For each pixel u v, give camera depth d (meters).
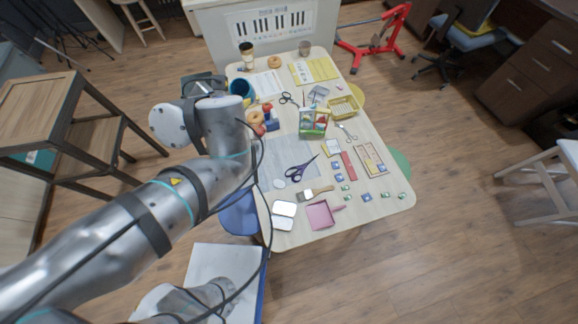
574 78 1.272
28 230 1.271
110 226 0.233
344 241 1.327
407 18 2.343
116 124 1.152
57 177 1.001
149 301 0.477
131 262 0.236
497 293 1.185
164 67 2.152
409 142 1.680
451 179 1.522
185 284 0.849
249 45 1.187
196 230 1.369
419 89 1.963
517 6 1.803
